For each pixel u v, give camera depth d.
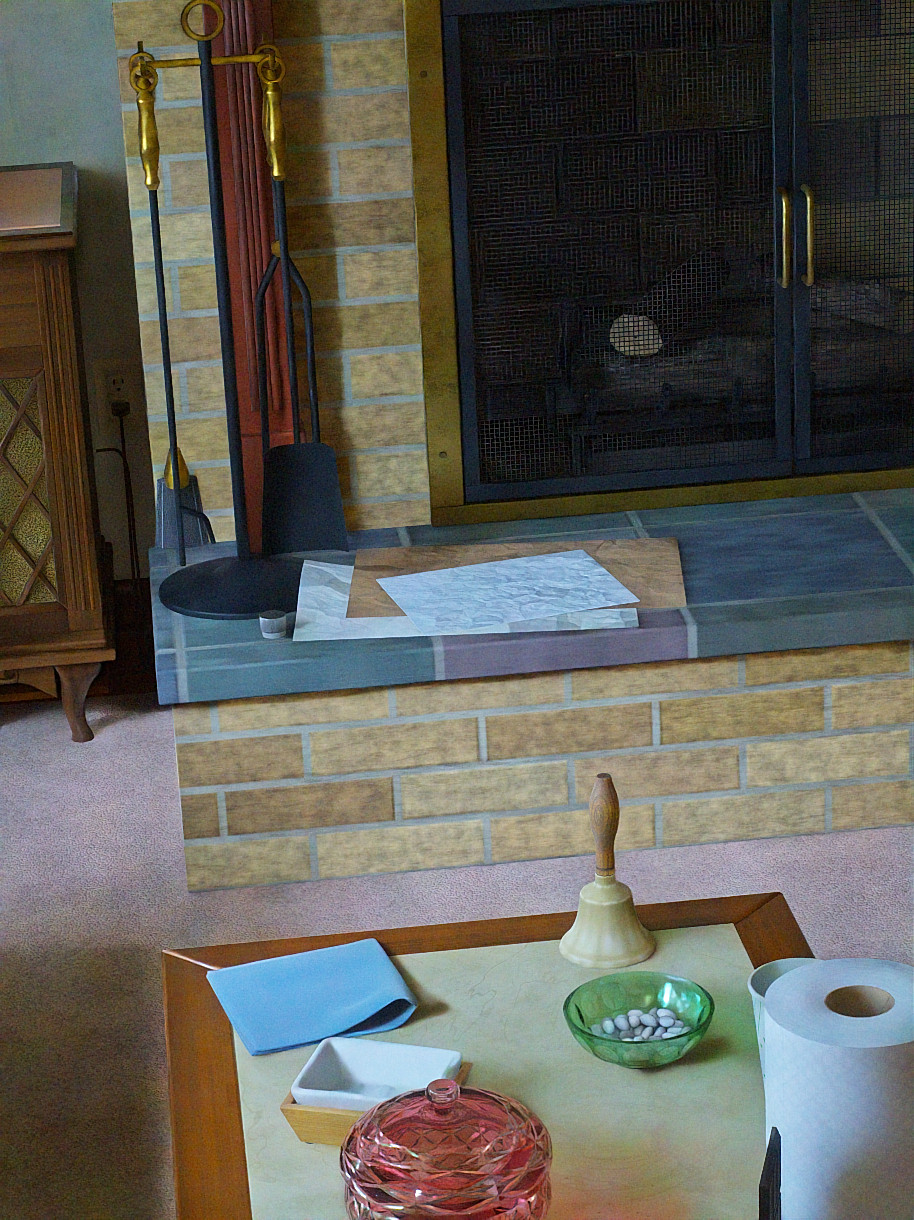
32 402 3.942
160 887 3.653
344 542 3.709
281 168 3.534
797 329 3.919
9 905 3.626
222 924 3.550
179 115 3.747
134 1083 3.200
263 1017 2.442
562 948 2.539
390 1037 2.417
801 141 3.833
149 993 3.393
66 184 4.087
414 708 3.584
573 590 3.690
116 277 4.337
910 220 4.370
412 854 3.650
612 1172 2.206
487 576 3.753
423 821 3.636
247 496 3.858
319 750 3.588
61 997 3.394
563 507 3.962
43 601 4.039
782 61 3.794
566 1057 2.372
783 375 3.939
